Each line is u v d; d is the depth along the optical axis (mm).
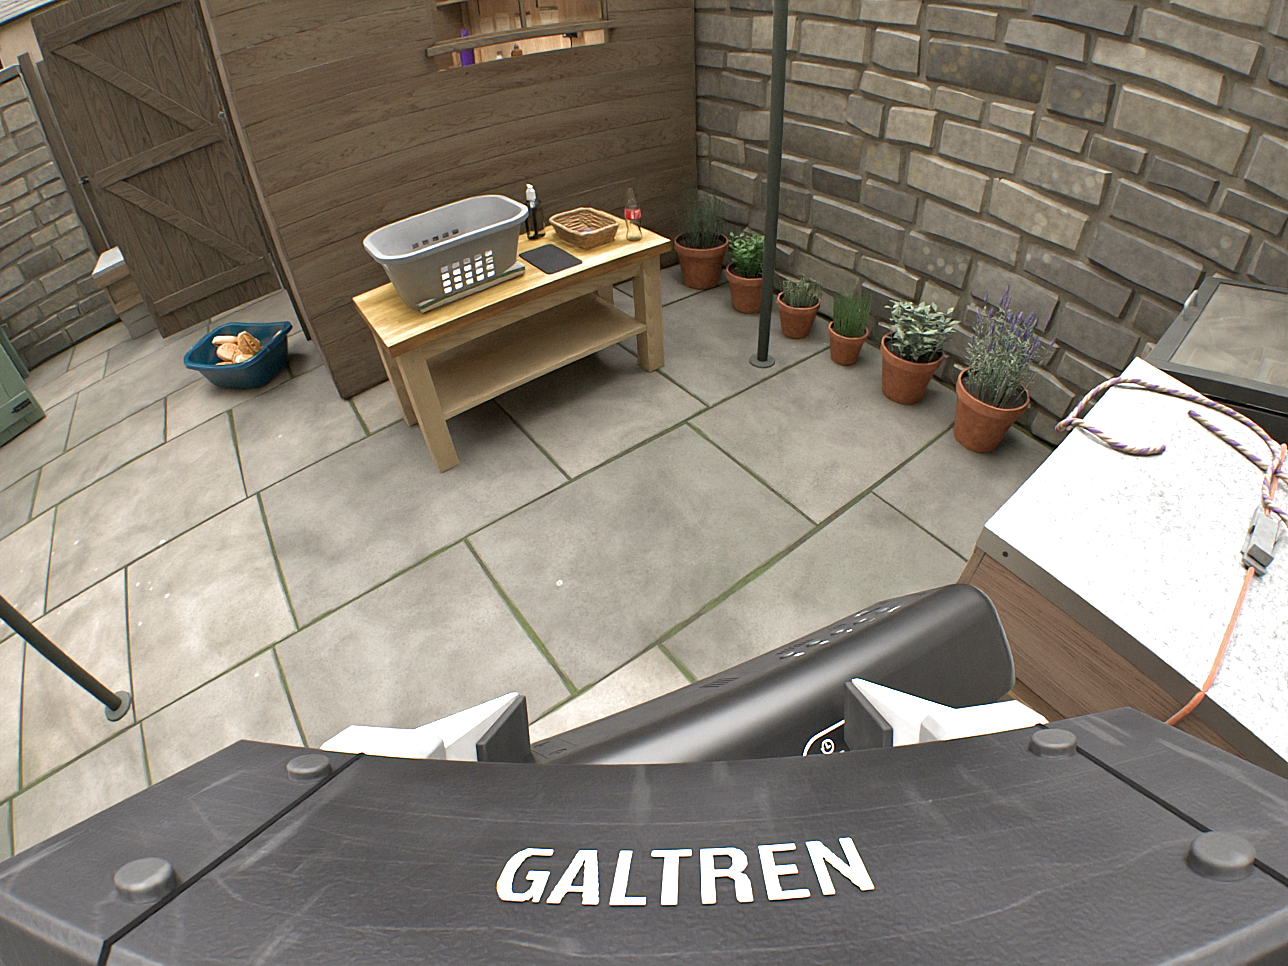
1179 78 1015
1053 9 1164
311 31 1383
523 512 1743
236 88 1345
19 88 1933
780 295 2331
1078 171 1367
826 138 2011
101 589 1539
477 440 1982
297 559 1632
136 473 1954
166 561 1627
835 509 1713
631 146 2340
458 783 69
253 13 1244
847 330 2109
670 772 73
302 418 2131
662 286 2719
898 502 1720
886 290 2175
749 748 129
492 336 2076
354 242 1879
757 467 1845
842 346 2156
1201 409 646
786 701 138
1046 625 508
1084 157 1344
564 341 2024
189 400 2298
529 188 1831
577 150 2206
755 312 2517
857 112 1848
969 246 1782
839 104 1897
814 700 140
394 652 1414
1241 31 836
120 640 1405
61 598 1507
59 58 1635
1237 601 431
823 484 1785
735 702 138
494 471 1871
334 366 2084
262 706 1291
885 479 1796
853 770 69
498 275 1685
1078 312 1582
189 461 1986
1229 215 1089
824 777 68
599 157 2284
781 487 1781
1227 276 1166
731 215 2625
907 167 1832
